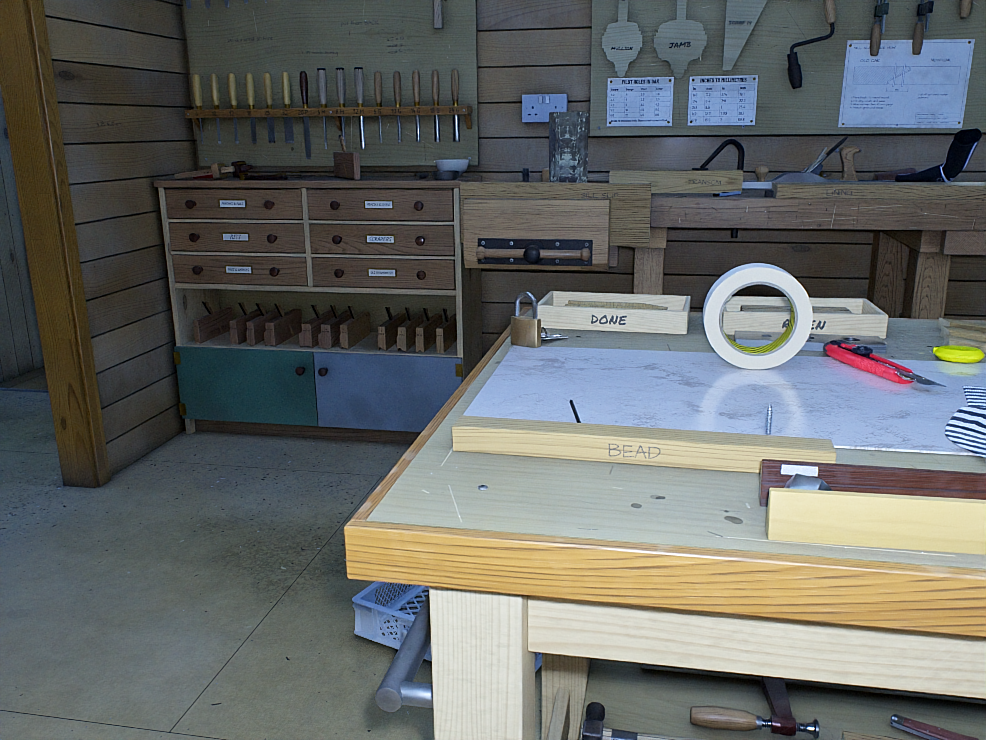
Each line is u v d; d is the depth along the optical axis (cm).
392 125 297.0
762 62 269.7
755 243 286.5
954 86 261.3
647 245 223.3
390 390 291.1
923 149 269.4
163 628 190.6
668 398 84.4
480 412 80.8
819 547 54.9
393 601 198.1
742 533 56.9
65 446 263.7
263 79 294.3
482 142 294.7
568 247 221.1
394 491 64.1
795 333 92.2
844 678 62.0
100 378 267.1
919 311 224.6
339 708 163.7
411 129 296.1
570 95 285.1
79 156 253.4
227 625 191.5
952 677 60.5
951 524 53.9
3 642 186.0
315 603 200.0
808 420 77.7
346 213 279.2
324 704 164.9
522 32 282.7
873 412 79.6
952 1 255.6
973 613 51.8
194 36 301.9
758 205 218.5
